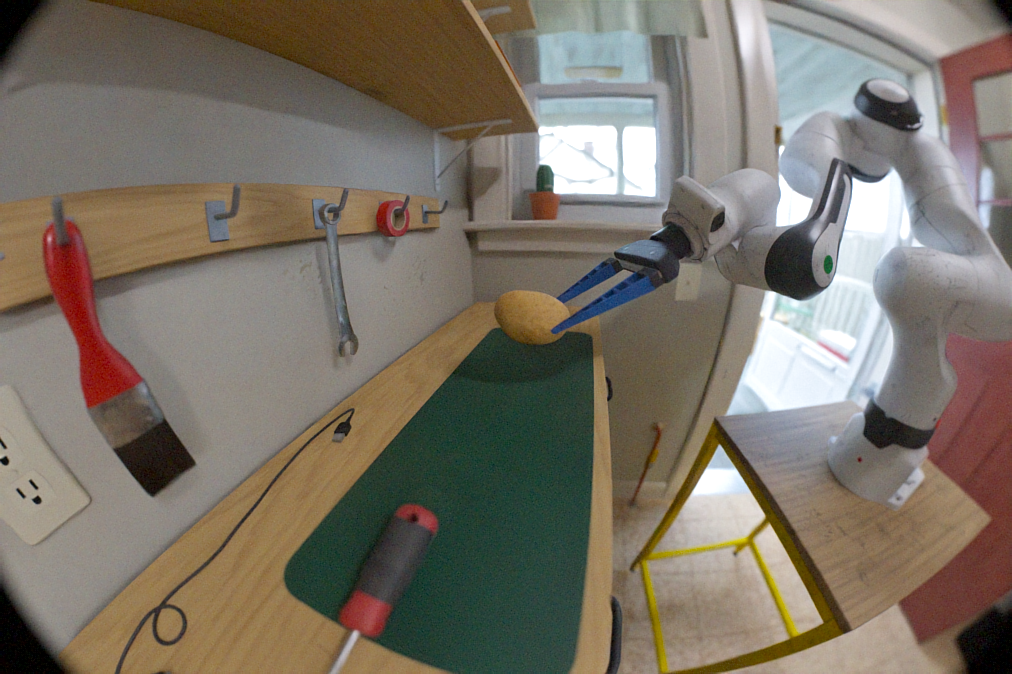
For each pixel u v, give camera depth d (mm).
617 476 1018
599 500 211
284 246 265
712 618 481
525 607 124
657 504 981
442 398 363
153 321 134
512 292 345
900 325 190
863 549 143
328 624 96
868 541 148
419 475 236
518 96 390
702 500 956
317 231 292
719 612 492
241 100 162
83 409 70
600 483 229
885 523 154
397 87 321
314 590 115
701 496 977
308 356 314
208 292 184
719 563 664
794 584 481
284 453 242
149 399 111
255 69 159
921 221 166
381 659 83
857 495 216
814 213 232
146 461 99
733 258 332
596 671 81
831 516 207
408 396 370
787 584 492
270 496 186
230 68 134
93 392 70
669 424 881
